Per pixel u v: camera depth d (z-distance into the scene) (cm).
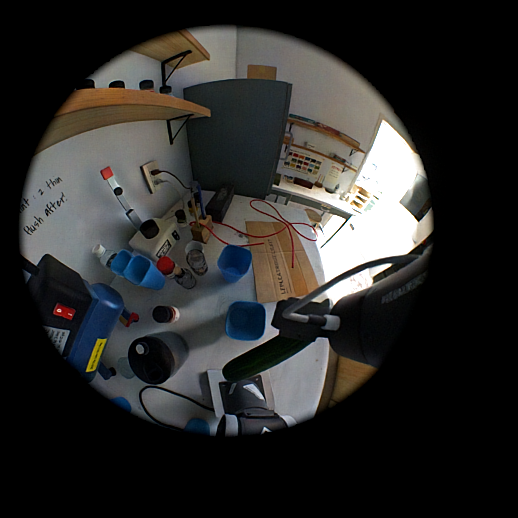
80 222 13.3
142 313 18.9
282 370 10.8
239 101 25.6
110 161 16.9
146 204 35.0
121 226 26.4
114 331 13.4
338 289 88.7
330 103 41.7
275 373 10.6
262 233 37.9
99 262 19.4
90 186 14.1
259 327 13.7
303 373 9.0
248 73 16.7
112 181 16.5
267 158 41.1
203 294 24.3
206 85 21.5
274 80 15.7
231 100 25.8
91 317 7.8
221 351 15.2
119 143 16.9
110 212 21.7
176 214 35.2
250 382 9.0
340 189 108.1
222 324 19.5
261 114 27.8
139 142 22.7
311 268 27.9
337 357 35.2
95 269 17.9
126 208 22.0
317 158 96.5
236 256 25.4
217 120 33.5
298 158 107.4
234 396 5.8
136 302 20.5
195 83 26.2
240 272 28.0
